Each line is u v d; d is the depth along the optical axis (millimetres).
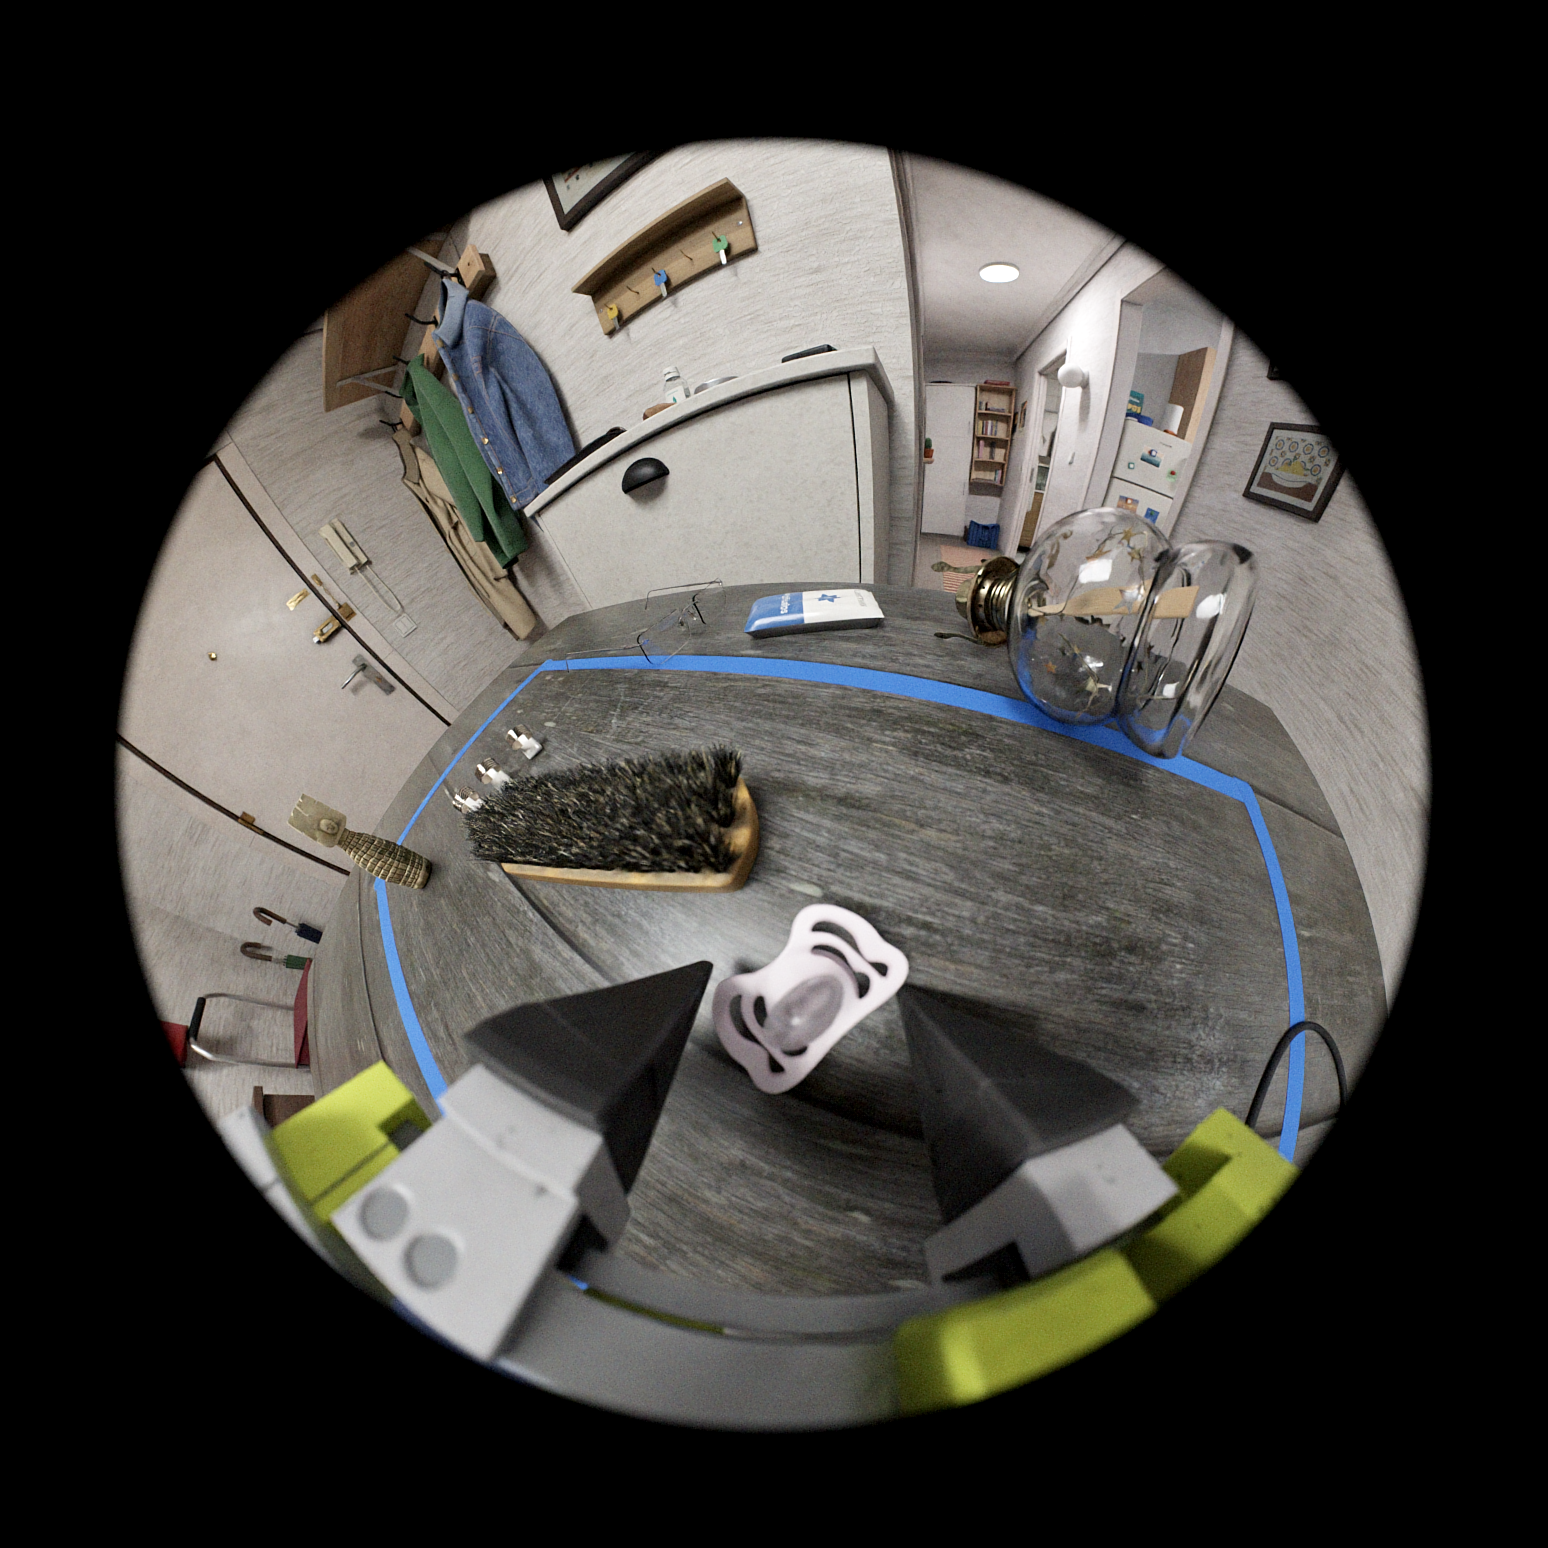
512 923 113
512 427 243
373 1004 83
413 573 549
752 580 402
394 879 116
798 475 245
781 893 104
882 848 106
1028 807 101
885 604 218
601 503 329
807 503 274
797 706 159
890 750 131
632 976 93
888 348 146
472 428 207
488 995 91
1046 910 77
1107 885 73
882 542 353
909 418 233
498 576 725
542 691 262
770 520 309
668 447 239
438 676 807
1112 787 93
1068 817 93
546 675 288
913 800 114
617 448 236
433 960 104
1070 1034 52
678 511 326
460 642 851
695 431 216
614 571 456
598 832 94
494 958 103
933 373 1252
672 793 96
